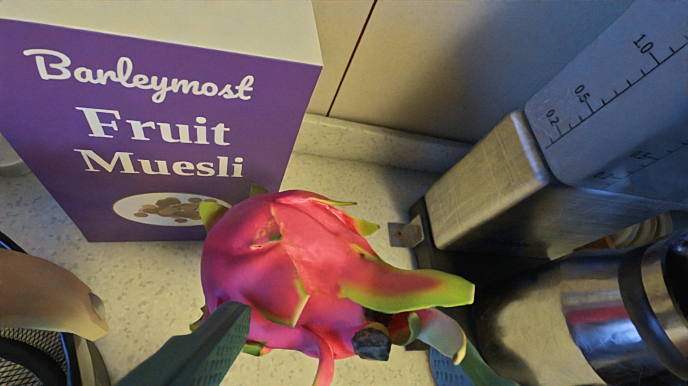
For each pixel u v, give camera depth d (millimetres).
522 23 297
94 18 135
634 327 211
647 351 207
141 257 308
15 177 309
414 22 293
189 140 198
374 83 351
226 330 105
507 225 313
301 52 164
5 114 162
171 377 77
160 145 199
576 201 275
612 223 320
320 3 274
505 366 299
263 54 155
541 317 262
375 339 119
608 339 221
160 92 165
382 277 127
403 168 466
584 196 268
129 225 283
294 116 193
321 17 285
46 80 149
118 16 140
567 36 310
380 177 445
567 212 293
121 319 279
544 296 265
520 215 294
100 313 150
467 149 436
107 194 237
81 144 188
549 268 280
